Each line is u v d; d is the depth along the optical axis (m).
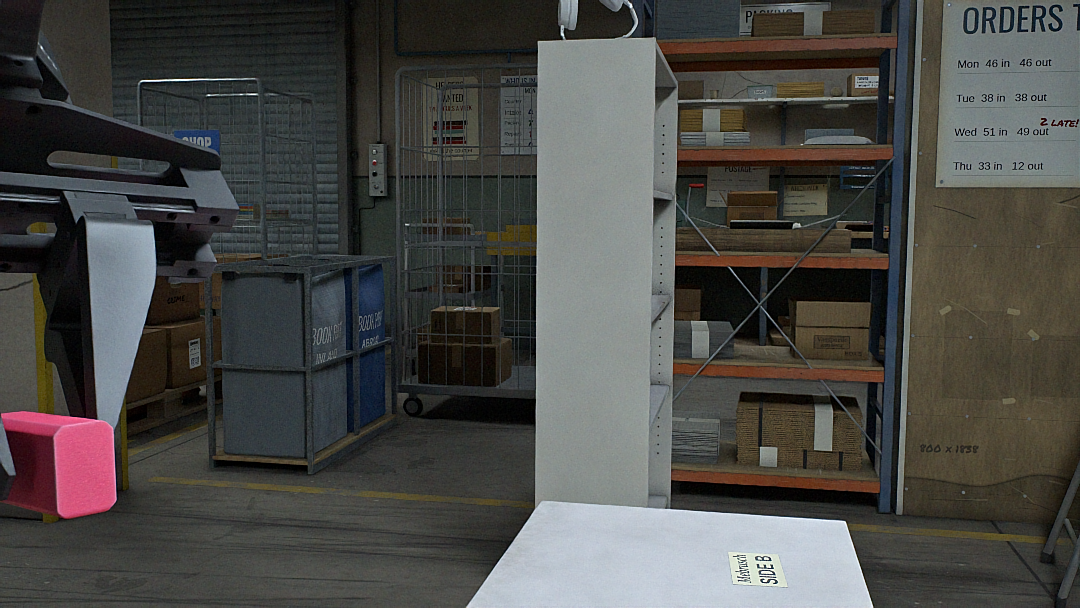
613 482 2.390
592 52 2.306
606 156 2.322
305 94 6.120
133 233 0.287
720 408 5.072
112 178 0.326
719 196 6.793
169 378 4.729
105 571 2.746
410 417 4.808
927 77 3.164
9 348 3.138
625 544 0.814
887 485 3.305
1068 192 3.109
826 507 3.380
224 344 3.829
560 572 0.750
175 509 3.315
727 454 3.626
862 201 6.605
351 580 2.690
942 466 3.263
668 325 3.110
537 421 2.416
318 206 7.357
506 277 7.161
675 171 3.062
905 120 3.191
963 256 3.190
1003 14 3.097
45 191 0.295
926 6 3.145
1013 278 3.165
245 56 7.367
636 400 2.360
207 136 5.523
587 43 2.307
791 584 0.728
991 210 3.160
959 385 3.229
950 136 3.162
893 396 3.275
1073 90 3.076
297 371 3.776
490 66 4.560
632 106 2.299
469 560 2.848
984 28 3.112
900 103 3.187
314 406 3.857
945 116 3.159
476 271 6.261
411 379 4.792
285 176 7.389
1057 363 3.161
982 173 3.152
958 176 3.168
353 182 7.337
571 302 2.371
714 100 6.473
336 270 4.088
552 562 0.771
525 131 7.022
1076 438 3.170
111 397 0.262
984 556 2.907
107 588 2.623
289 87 7.313
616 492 2.391
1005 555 2.916
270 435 3.824
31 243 0.309
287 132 7.355
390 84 7.209
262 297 3.775
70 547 2.938
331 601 2.545
